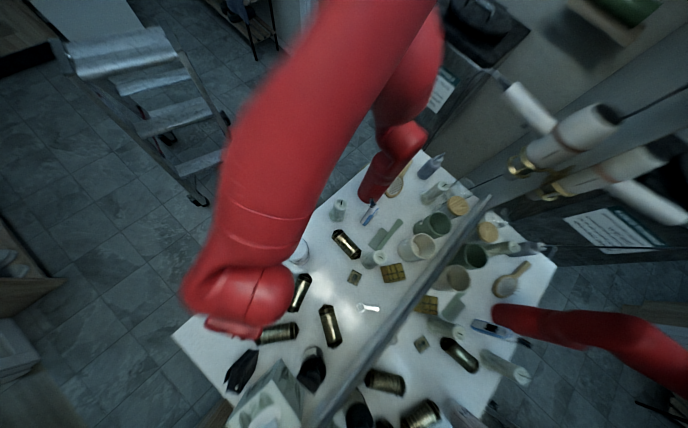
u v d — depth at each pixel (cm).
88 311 112.2
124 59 75.6
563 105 89.6
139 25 168.5
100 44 76.0
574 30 74.6
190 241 130.4
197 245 130.3
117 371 106.6
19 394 98.8
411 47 17.9
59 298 112.0
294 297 54.3
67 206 125.9
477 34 87.8
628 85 57.9
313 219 66.5
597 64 76.2
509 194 63.8
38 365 102.8
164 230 130.0
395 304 62.3
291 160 9.8
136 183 136.0
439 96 90.2
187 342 51.9
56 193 127.1
